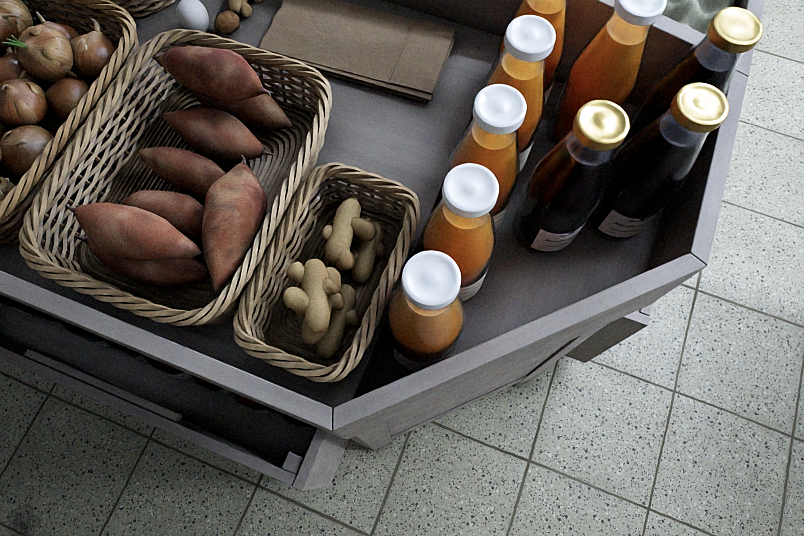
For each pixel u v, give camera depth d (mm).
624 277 747
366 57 785
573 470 1346
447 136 756
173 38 721
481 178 515
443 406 1086
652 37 725
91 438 1376
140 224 578
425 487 1334
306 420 558
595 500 1323
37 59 689
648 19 586
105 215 582
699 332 1466
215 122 687
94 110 682
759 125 1692
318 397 634
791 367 1433
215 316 595
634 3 589
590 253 759
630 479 1339
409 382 570
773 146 1666
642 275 610
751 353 1446
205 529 1303
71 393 1415
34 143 686
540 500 1323
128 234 576
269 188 722
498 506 1319
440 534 1298
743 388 1414
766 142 1671
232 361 648
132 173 731
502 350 581
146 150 689
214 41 718
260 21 828
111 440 1375
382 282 610
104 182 717
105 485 1338
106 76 698
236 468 1351
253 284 611
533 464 1352
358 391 653
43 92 711
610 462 1353
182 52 661
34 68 696
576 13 736
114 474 1347
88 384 979
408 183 731
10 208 637
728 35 574
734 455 1357
